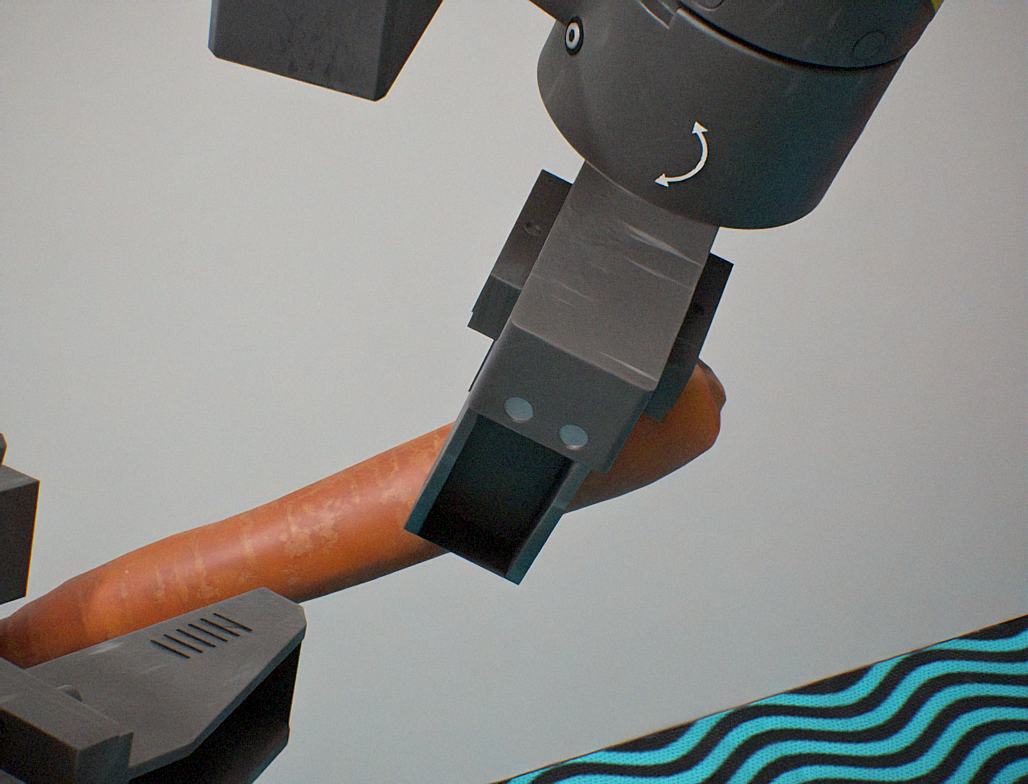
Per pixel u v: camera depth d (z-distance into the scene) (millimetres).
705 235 492
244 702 531
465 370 817
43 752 448
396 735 875
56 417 766
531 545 532
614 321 466
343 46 450
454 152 778
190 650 499
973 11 831
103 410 772
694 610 902
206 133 743
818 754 911
